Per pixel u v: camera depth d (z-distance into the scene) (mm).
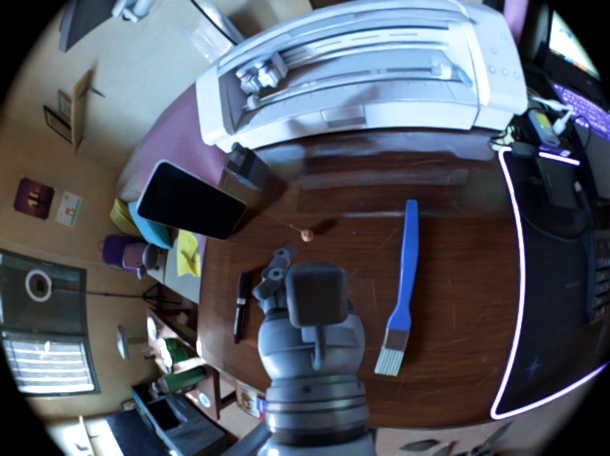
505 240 130
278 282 141
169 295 1567
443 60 157
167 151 403
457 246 158
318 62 261
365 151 233
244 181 265
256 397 621
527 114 110
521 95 74
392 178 209
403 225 191
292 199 261
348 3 121
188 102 348
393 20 130
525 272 104
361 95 198
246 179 251
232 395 757
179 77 436
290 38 153
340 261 212
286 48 215
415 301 165
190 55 355
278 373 78
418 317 159
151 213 166
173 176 168
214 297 279
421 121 190
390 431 538
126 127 628
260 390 203
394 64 191
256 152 323
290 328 90
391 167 213
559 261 74
